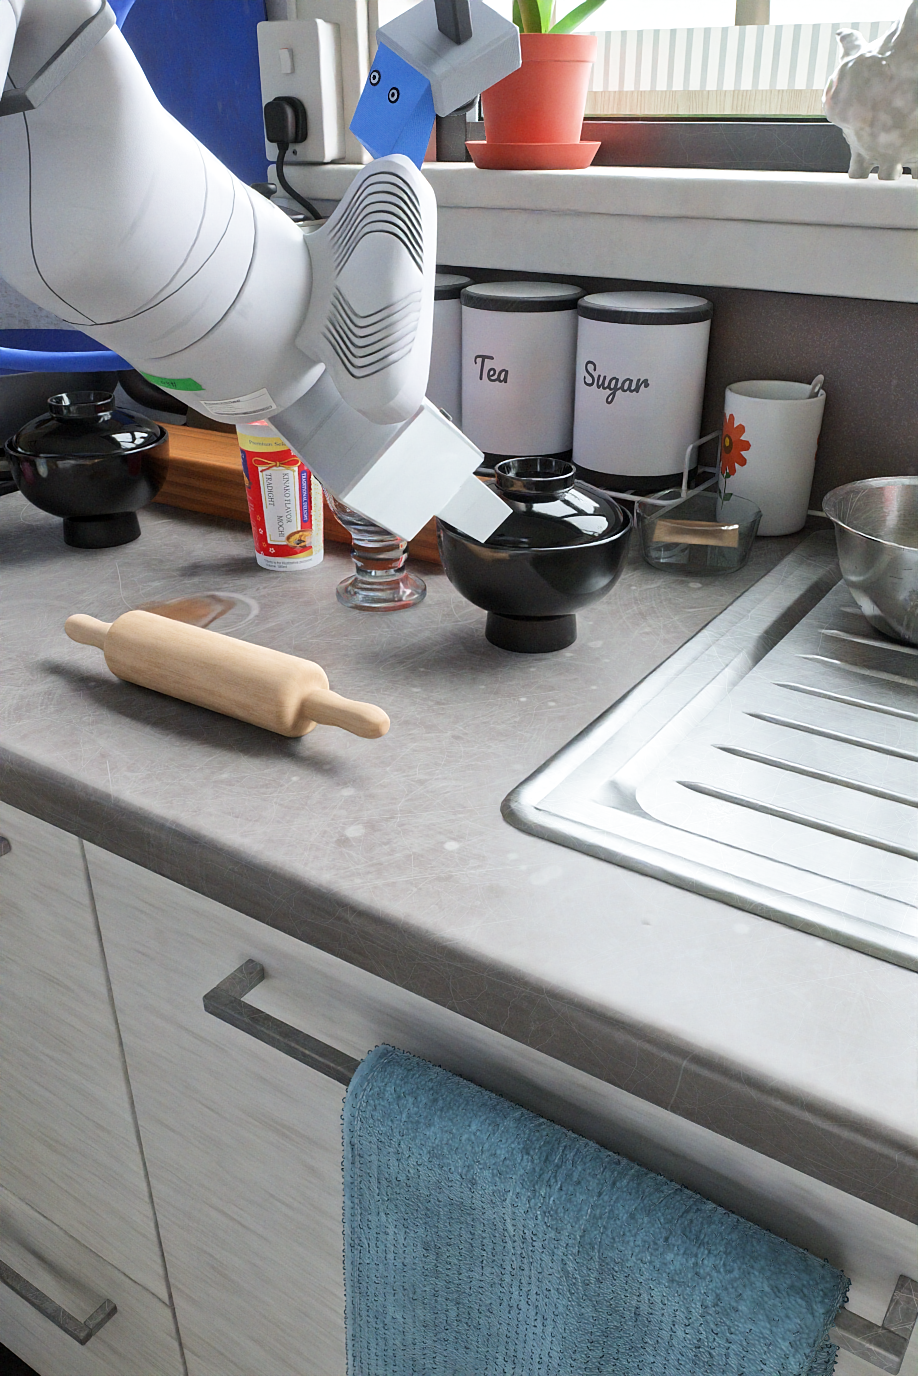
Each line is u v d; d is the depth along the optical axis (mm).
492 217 970
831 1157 388
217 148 1131
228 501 924
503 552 642
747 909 476
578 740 596
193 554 860
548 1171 452
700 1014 422
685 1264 421
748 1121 403
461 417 1020
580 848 514
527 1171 455
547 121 936
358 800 553
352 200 387
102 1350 945
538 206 932
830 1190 428
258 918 523
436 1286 518
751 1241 421
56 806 584
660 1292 428
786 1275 409
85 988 701
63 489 819
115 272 325
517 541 643
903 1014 421
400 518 446
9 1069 818
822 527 914
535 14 905
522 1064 498
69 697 650
